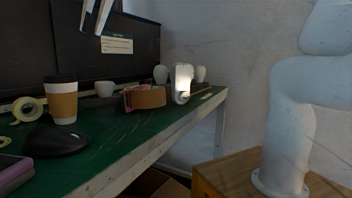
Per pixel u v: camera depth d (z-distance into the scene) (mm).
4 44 458
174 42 1120
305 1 796
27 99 410
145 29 933
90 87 700
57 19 551
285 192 416
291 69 368
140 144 327
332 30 341
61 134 290
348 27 319
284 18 843
